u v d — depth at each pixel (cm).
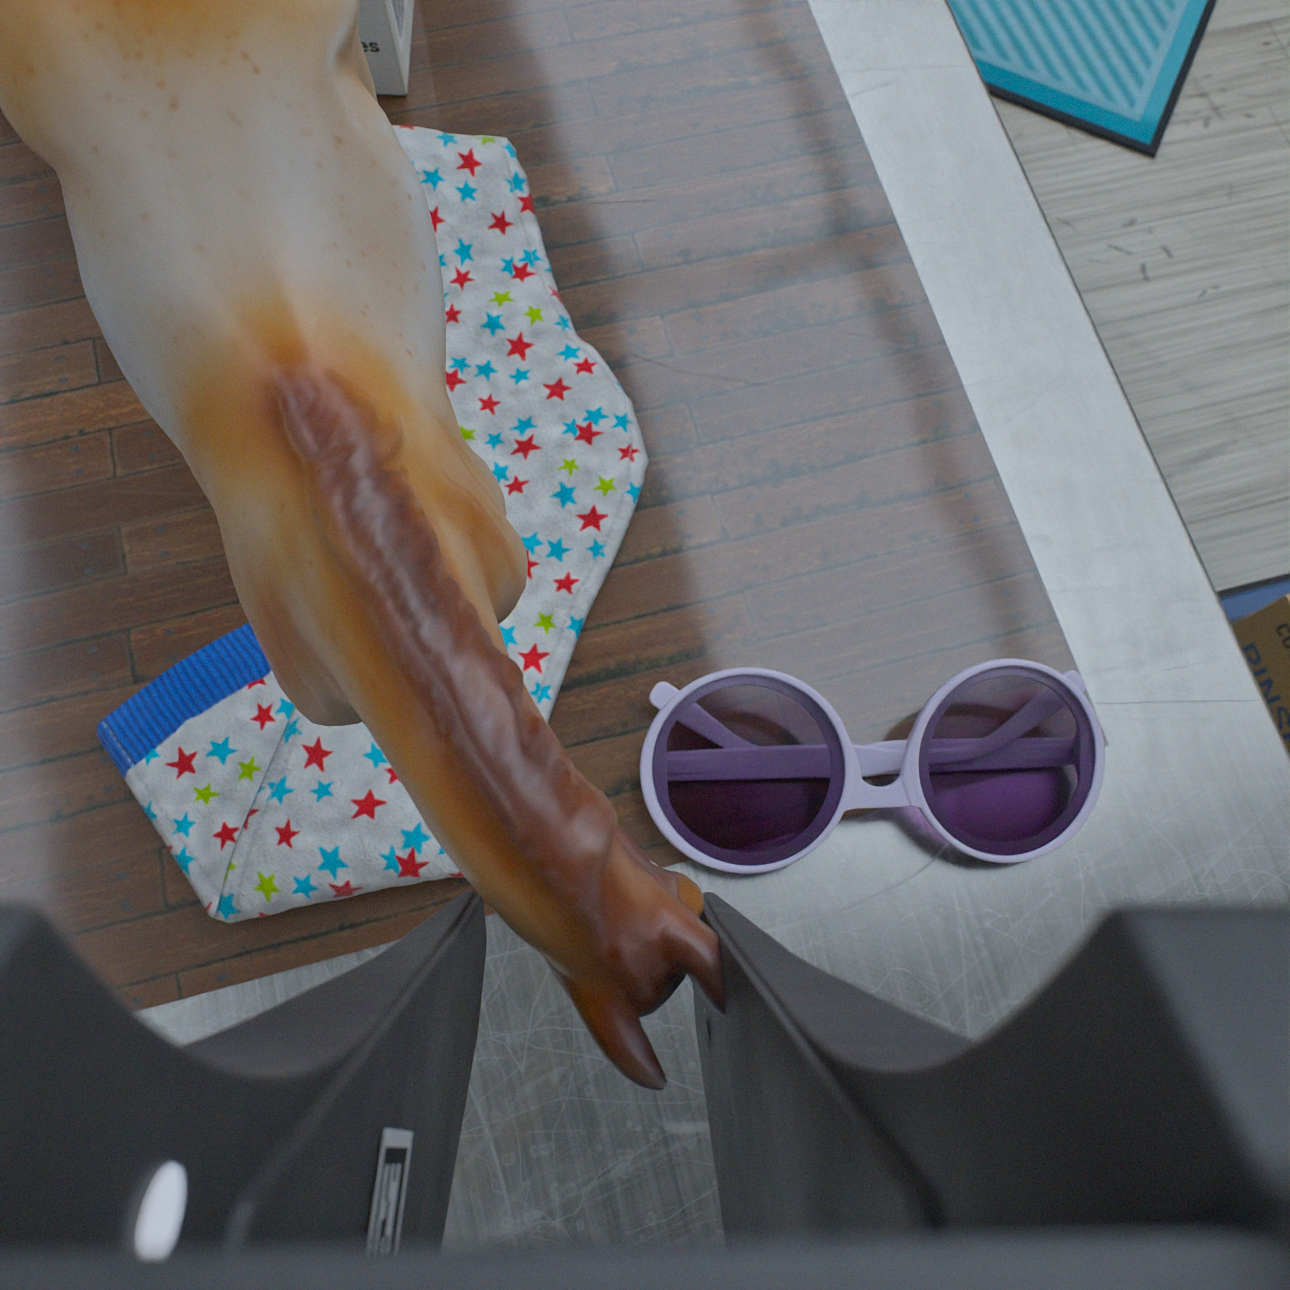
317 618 12.9
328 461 12.6
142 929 31.4
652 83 41.7
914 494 36.7
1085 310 39.5
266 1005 31.0
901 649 35.0
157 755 32.4
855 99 42.0
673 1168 30.1
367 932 31.6
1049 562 36.3
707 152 40.8
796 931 32.2
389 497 12.6
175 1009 30.9
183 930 31.4
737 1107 11.1
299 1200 6.5
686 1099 30.7
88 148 13.0
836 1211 7.3
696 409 37.4
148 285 13.5
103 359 37.1
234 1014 30.9
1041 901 32.8
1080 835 33.4
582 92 41.5
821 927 32.3
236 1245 5.5
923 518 36.4
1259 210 152.3
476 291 37.6
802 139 41.2
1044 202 151.3
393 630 11.6
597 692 34.1
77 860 31.9
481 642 11.7
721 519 36.2
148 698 32.9
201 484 14.8
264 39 13.0
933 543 36.2
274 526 13.1
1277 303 147.6
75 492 35.6
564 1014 31.3
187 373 13.8
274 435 13.1
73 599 34.4
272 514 13.1
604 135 40.9
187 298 13.4
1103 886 33.0
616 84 41.7
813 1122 7.9
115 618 34.3
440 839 11.9
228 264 13.3
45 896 31.6
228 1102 5.5
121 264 13.6
